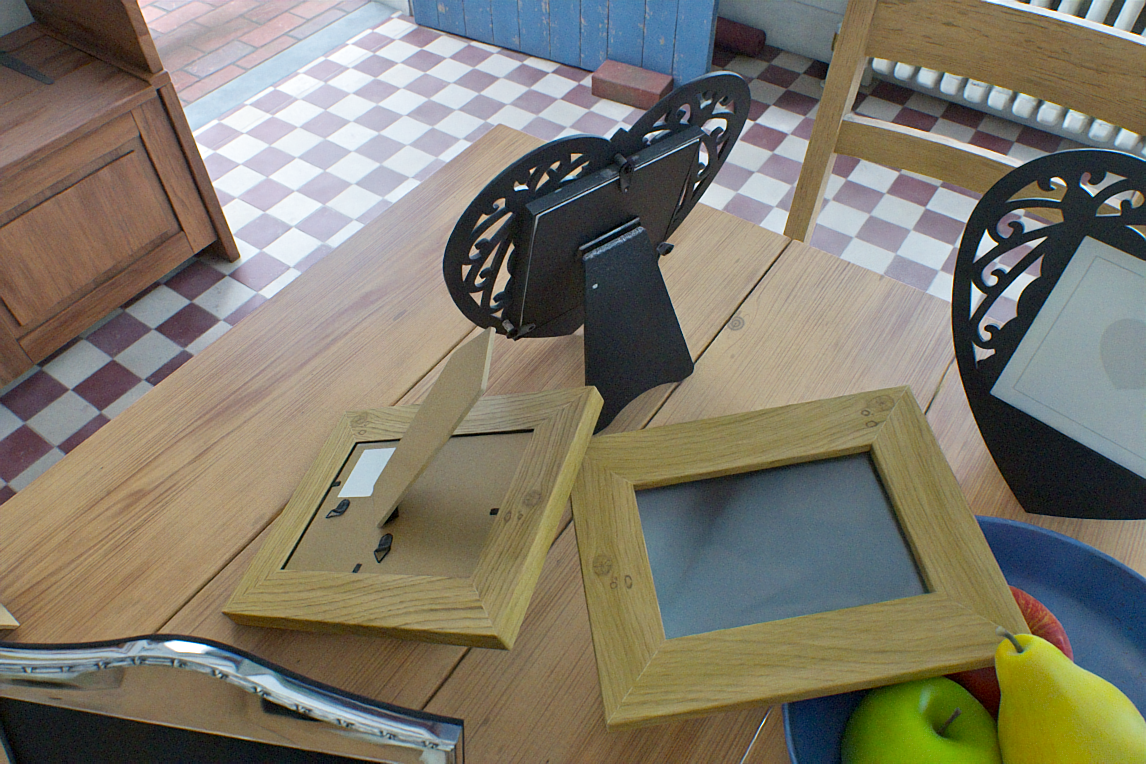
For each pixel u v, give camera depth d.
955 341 0.569
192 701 0.341
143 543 0.575
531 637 0.530
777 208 2.002
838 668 0.418
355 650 0.525
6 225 1.443
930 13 0.847
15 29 1.671
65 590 0.552
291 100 2.330
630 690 0.421
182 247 1.769
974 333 0.558
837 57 0.904
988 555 0.446
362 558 0.505
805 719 0.458
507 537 0.459
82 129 1.448
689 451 0.504
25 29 1.665
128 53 1.545
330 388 0.664
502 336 0.699
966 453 0.618
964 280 0.548
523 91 2.348
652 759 0.481
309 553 0.532
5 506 0.595
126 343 1.733
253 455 0.623
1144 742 0.371
